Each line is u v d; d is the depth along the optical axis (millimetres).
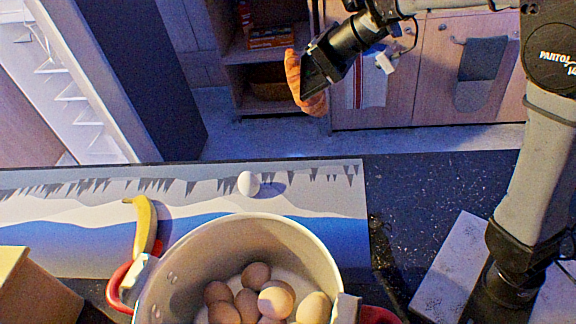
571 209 603
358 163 741
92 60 815
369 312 401
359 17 537
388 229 626
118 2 1380
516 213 396
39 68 1572
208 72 2577
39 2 706
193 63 2505
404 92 1863
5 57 1429
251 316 511
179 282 499
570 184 353
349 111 1983
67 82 1744
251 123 2308
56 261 669
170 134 1785
